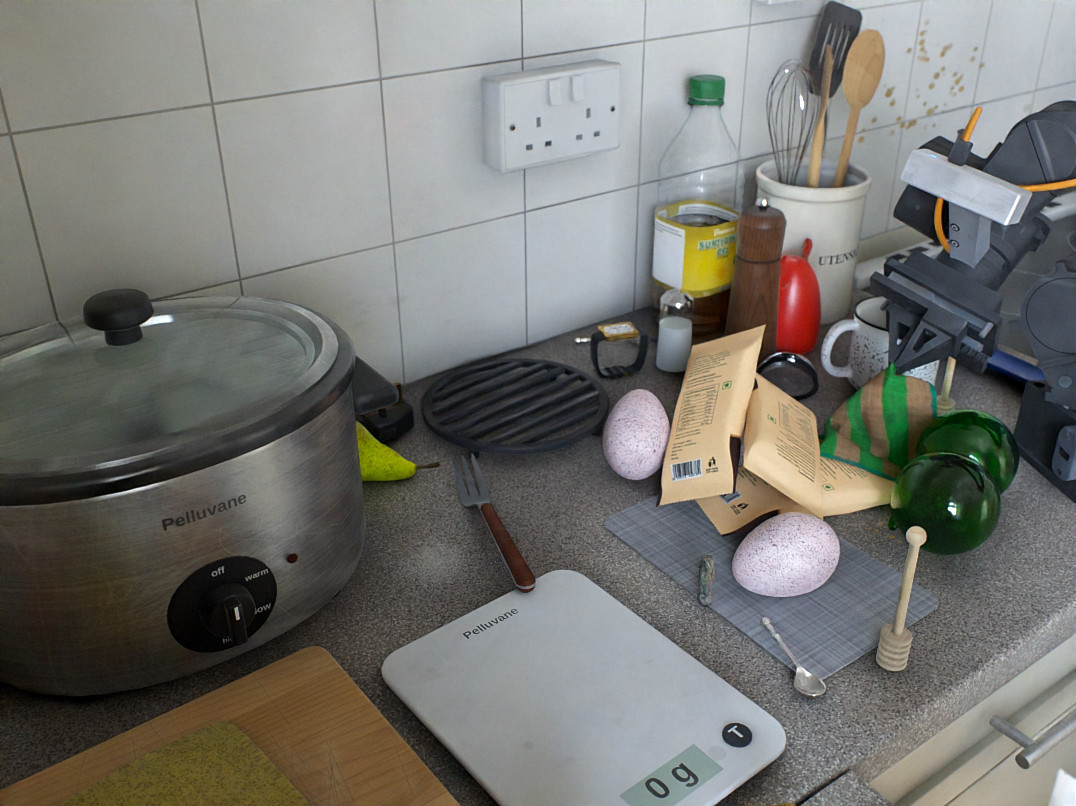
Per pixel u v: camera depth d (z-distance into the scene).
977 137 1.493
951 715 0.702
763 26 1.164
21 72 0.754
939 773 0.812
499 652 0.697
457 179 1.007
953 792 0.829
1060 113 0.802
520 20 0.979
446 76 0.957
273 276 0.933
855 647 0.722
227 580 0.668
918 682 0.695
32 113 0.769
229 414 0.643
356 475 0.759
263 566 0.680
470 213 1.031
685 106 1.143
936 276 0.869
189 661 0.679
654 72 1.099
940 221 0.846
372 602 0.771
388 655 0.722
